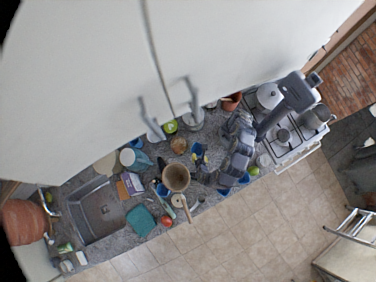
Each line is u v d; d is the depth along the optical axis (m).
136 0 0.094
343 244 1.881
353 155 2.509
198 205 0.880
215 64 0.277
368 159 1.979
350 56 1.538
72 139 0.164
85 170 0.649
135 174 0.748
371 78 1.464
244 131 0.510
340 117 2.019
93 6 0.065
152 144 0.865
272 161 1.099
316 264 1.799
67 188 0.554
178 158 0.905
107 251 0.579
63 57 0.073
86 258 0.482
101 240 0.584
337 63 1.704
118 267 1.068
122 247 0.634
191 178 0.884
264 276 1.639
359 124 2.723
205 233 1.577
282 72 0.487
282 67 0.451
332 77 1.847
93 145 0.225
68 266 0.347
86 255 0.490
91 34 0.085
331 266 1.610
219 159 0.988
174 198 0.782
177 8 0.133
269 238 1.791
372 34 1.238
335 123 2.526
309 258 1.876
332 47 1.387
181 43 0.186
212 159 0.974
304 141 1.246
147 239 0.716
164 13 0.129
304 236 1.934
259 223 1.801
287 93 0.448
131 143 0.765
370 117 2.886
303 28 0.304
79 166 0.232
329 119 1.155
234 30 0.220
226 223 1.683
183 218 0.830
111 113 0.203
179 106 0.338
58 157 0.155
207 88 0.341
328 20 0.310
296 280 1.739
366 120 2.820
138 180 0.753
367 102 1.619
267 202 1.895
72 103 0.122
